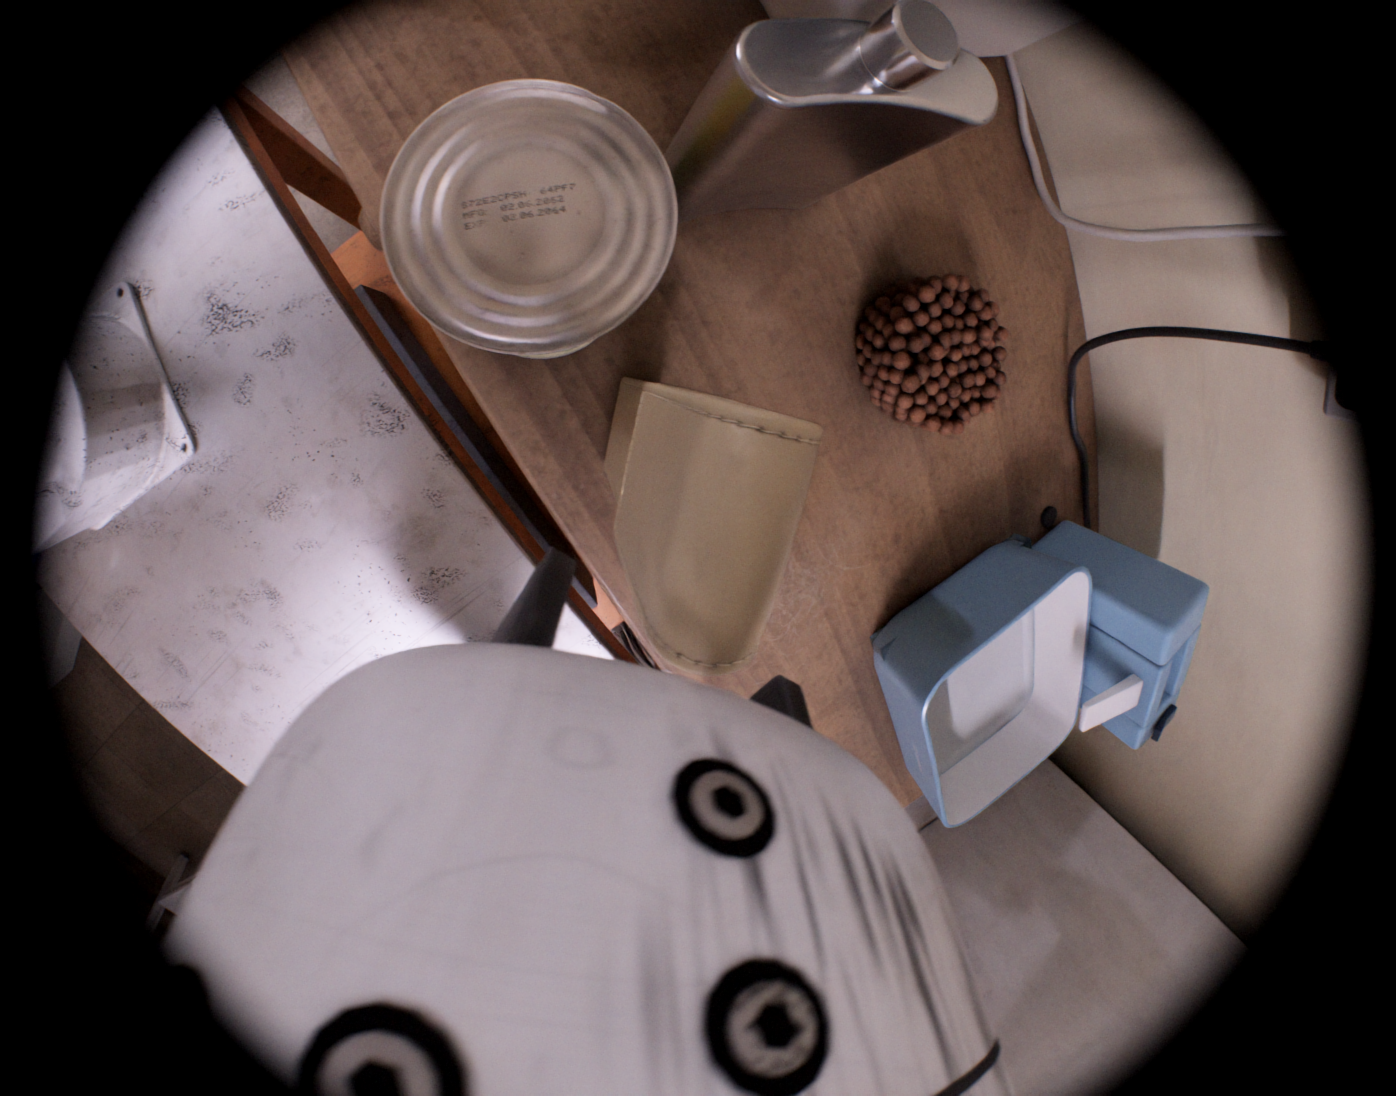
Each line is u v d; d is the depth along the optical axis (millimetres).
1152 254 206
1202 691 325
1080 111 183
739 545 75
